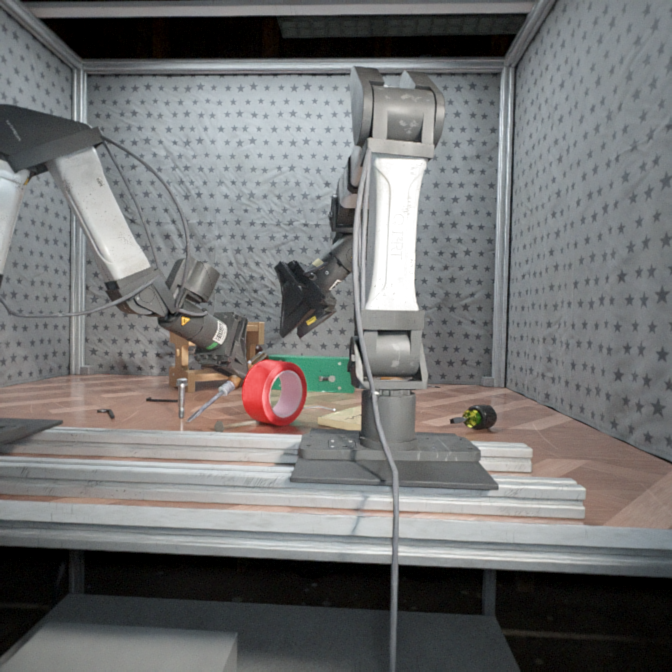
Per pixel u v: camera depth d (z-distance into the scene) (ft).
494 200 4.510
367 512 1.474
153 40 8.350
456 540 1.441
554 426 2.779
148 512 1.483
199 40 8.420
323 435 1.833
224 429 2.521
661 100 2.218
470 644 4.043
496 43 7.958
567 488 1.457
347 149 4.560
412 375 1.774
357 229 1.459
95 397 3.402
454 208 4.533
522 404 3.513
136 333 4.703
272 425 2.640
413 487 1.478
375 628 4.225
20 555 6.777
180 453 1.969
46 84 4.229
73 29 8.570
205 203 4.635
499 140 4.446
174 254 4.680
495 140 4.496
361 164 1.773
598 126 2.810
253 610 4.446
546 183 3.583
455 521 1.435
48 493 1.539
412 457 1.638
